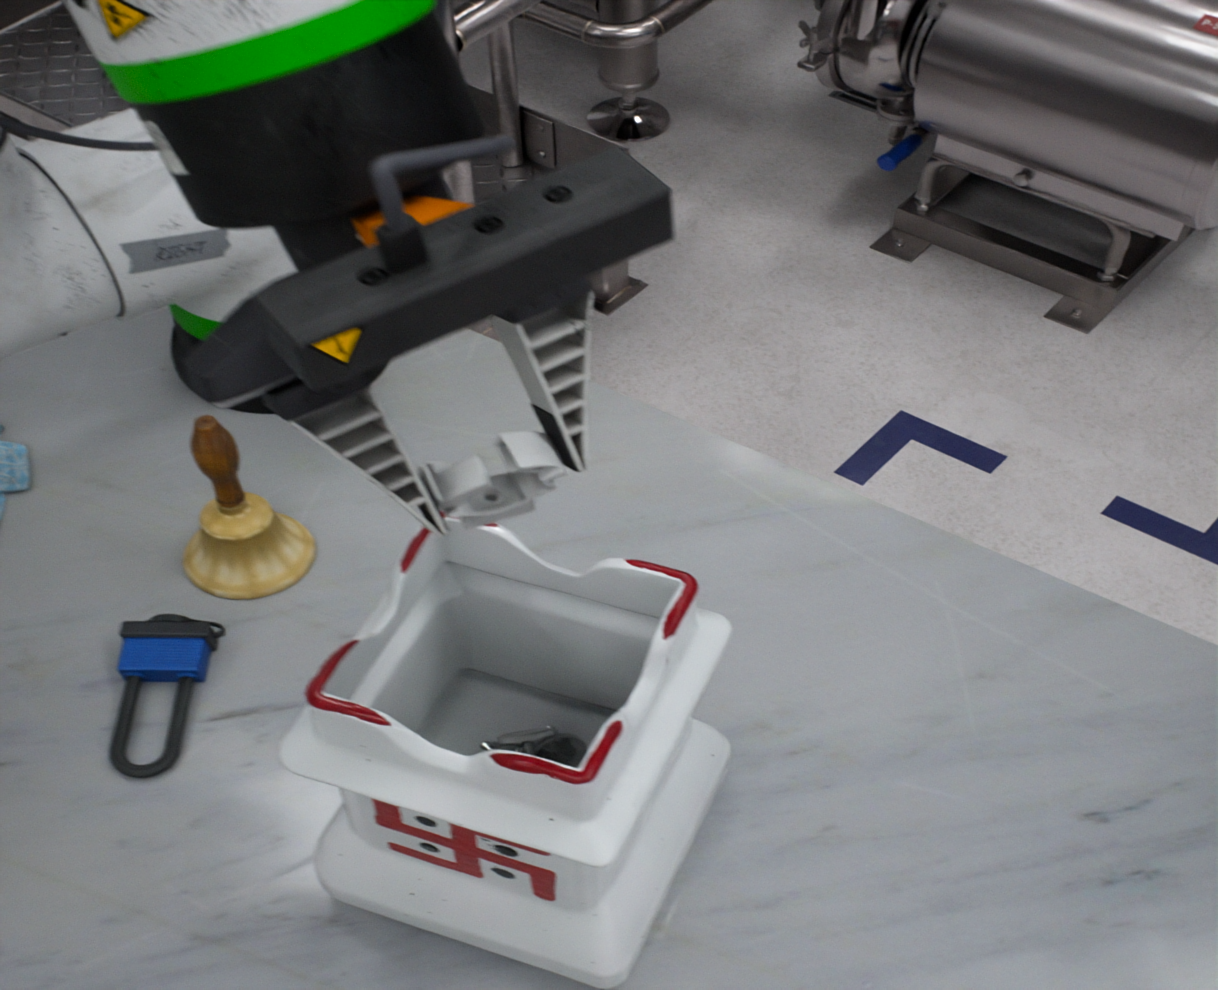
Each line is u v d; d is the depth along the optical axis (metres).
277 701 1.039
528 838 0.772
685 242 2.633
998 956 0.924
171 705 1.038
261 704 1.037
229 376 0.570
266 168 0.524
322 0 0.500
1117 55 2.167
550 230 0.503
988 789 0.994
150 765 1.000
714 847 0.969
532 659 0.933
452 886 0.883
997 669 1.051
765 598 1.090
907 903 0.945
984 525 2.239
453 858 0.860
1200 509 2.256
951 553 1.114
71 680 1.051
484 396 1.216
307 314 0.487
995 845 0.969
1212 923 0.937
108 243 1.011
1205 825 0.978
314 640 1.070
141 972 0.921
